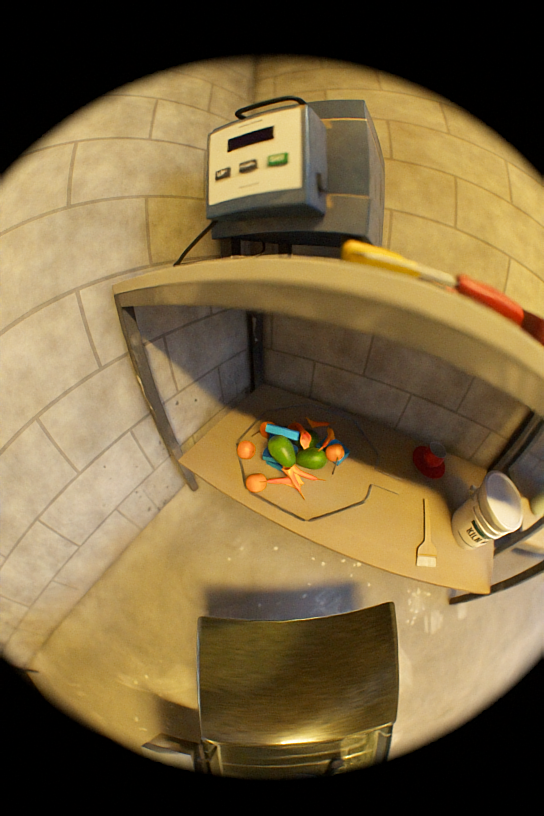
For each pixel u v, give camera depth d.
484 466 0.596
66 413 0.331
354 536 0.481
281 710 0.139
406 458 0.671
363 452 0.700
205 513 0.744
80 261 0.227
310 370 0.854
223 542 0.661
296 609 0.484
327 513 0.538
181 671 0.272
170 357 0.570
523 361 0.080
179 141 0.173
